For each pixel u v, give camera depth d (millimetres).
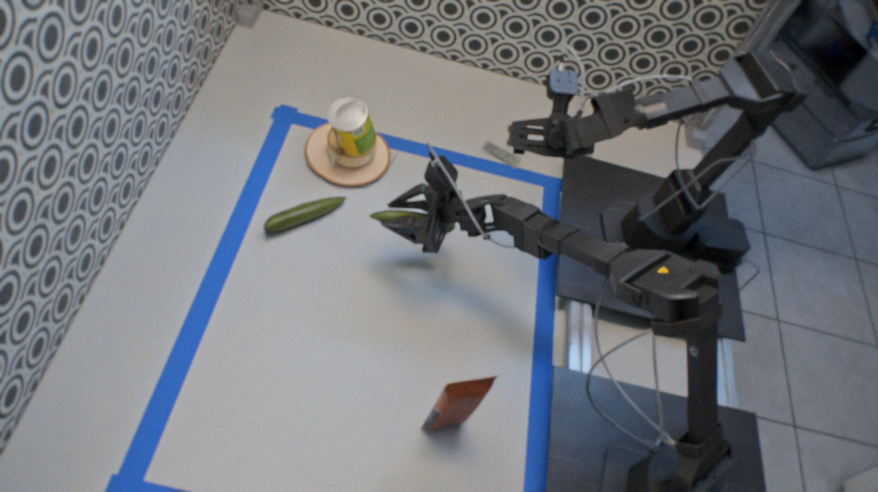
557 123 1108
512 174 1466
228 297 1155
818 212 2818
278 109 1430
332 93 1493
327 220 1292
